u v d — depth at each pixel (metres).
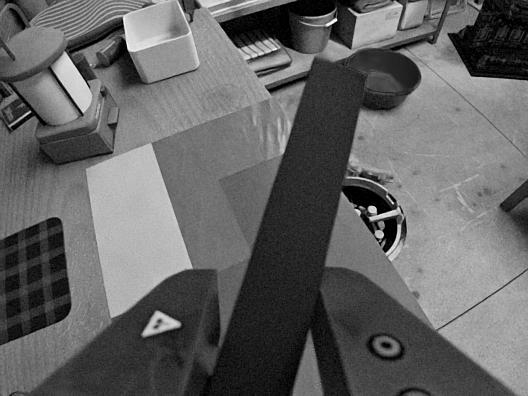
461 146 1.378
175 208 0.395
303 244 0.085
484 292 1.041
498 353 0.932
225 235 0.370
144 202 0.404
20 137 0.498
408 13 1.609
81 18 0.761
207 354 0.078
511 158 1.321
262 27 1.653
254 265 0.081
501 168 1.299
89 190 0.422
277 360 0.075
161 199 0.404
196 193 0.404
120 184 0.423
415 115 1.495
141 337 0.067
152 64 0.500
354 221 0.365
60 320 0.331
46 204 0.419
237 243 0.363
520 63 1.561
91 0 0.799
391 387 0.053
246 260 0.352
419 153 1.376
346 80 0.106
